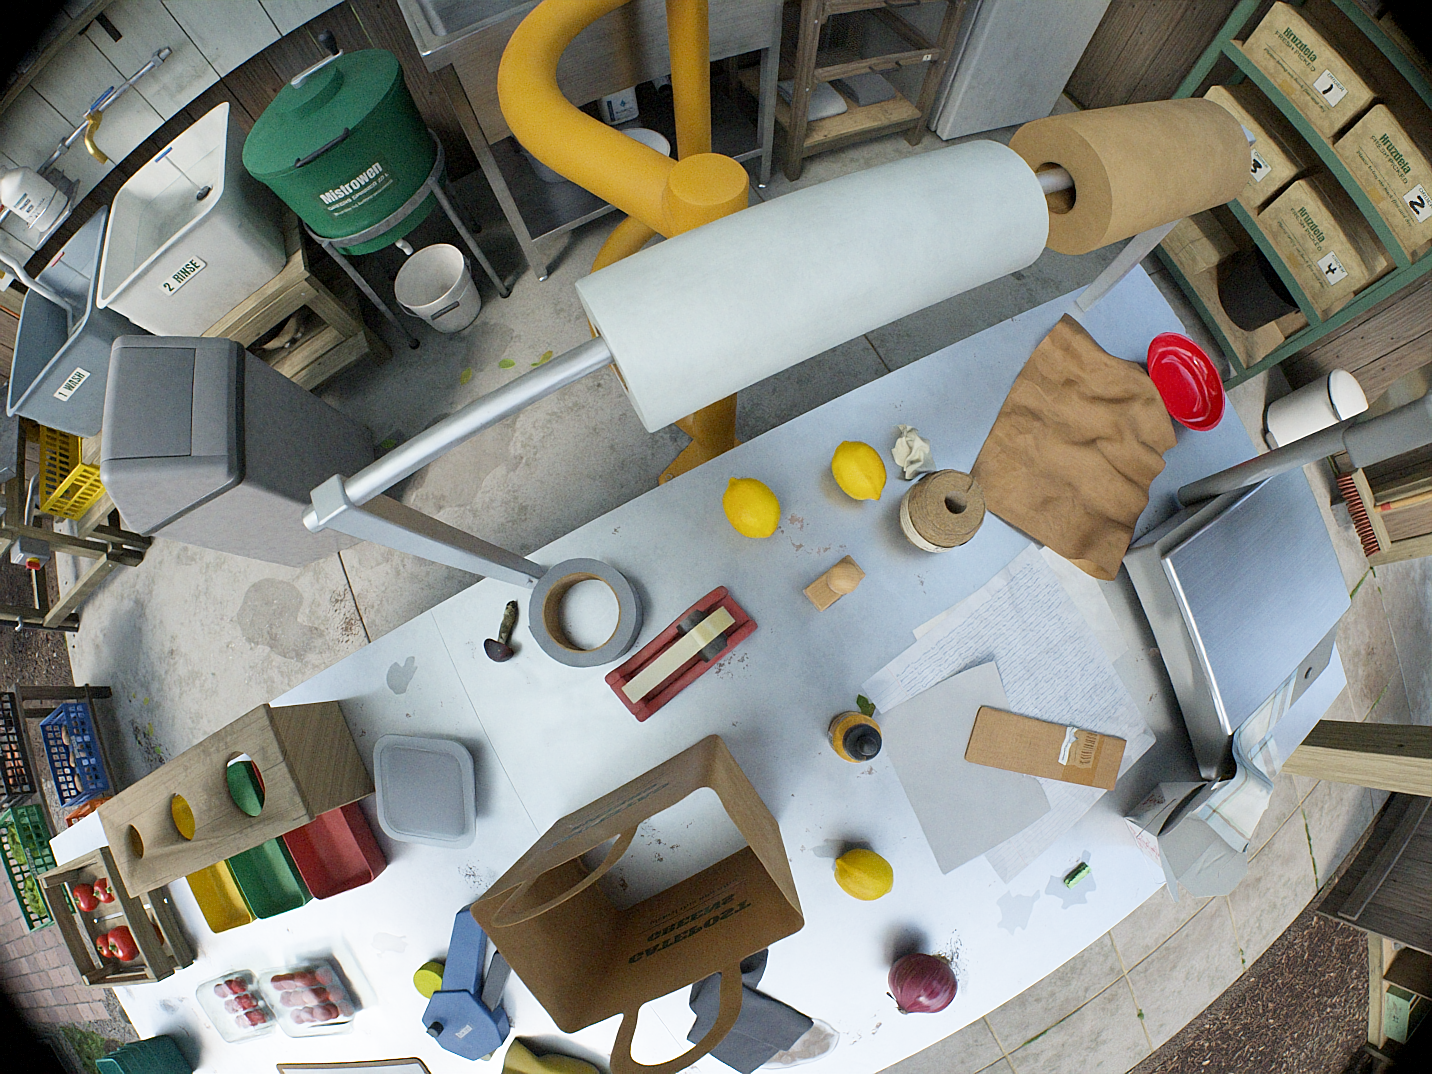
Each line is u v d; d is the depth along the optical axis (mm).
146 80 696
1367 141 675
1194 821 519
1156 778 567
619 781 580
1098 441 634
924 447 620
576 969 407
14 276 760
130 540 1424
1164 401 614
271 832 437
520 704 595
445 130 1539
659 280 256
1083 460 624
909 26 1337
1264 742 567
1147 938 1280
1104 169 275
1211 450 642
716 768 430
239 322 1104
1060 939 534
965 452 640
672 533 626
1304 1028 1118
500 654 578
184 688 1440
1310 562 507
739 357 276
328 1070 488
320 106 826
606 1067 512
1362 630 1435
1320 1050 1071
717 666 601
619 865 563
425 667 601
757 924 381
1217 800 470
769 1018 523
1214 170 294
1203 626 497
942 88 1551
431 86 1349
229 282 1016
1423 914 757
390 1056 504
